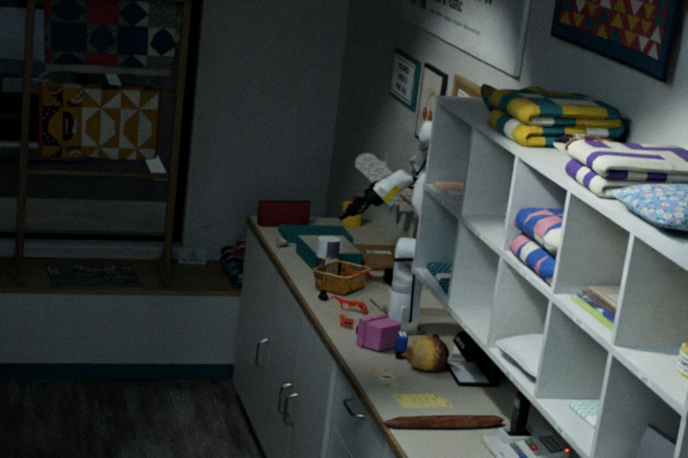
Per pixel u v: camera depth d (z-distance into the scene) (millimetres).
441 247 4485
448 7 5183
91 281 6426
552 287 3443
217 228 6844
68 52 6160
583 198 3283
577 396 3540
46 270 6530
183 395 6357
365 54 6326
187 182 6771
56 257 6728
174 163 6429
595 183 3243
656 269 3073
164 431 5972
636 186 3126
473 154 4031
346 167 6574
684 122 3514
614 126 3764
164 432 5963
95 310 6356
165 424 6041
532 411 4248
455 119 4359
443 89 5244
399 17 5849
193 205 6784
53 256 6728
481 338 3909
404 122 5736
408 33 5723
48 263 6631
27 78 6179
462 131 4376
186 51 6279
